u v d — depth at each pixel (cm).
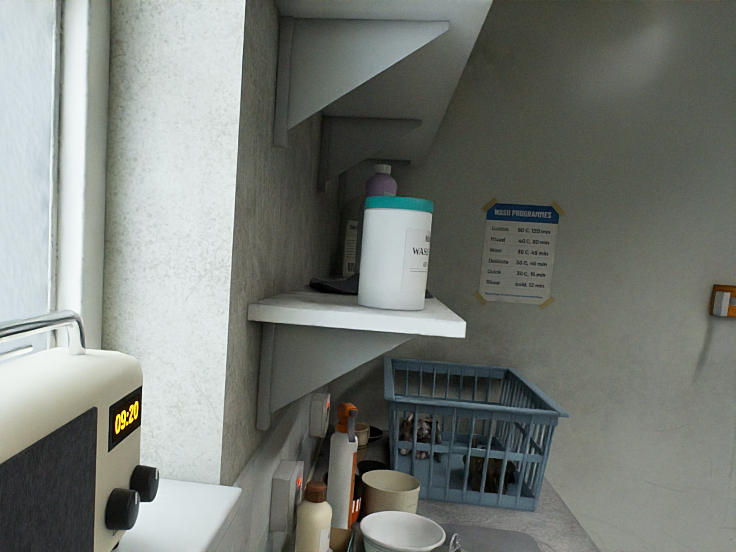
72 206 56.3
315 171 119.8
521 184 183.0
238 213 60.7
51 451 31.8
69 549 35.0
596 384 186.5
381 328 66.3
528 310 186.7
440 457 165.8
